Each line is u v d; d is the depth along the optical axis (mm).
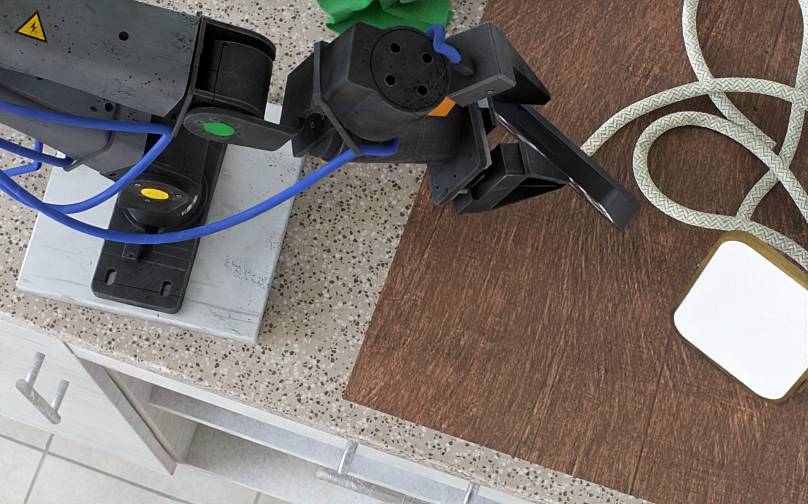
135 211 1251
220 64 1032
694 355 1267
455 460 1245
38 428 2071
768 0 1364
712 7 1363
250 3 1373
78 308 1290
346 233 1306
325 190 1318
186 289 1276
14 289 1296
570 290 1286
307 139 1086
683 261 1291
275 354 1275
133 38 1012
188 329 1279
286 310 1286
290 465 2037
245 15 1370
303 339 1278
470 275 1291
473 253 1297
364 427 1255
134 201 1203
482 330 1277
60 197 1303
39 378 1665
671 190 1311
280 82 1349
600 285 1286
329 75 1011
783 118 1329
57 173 1310
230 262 1283
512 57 1137
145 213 1245
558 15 1363
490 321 1279
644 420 1251
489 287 1288
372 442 1253
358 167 1323
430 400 1260
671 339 1271
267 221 1293
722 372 1262
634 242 1297
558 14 1363
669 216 1304
